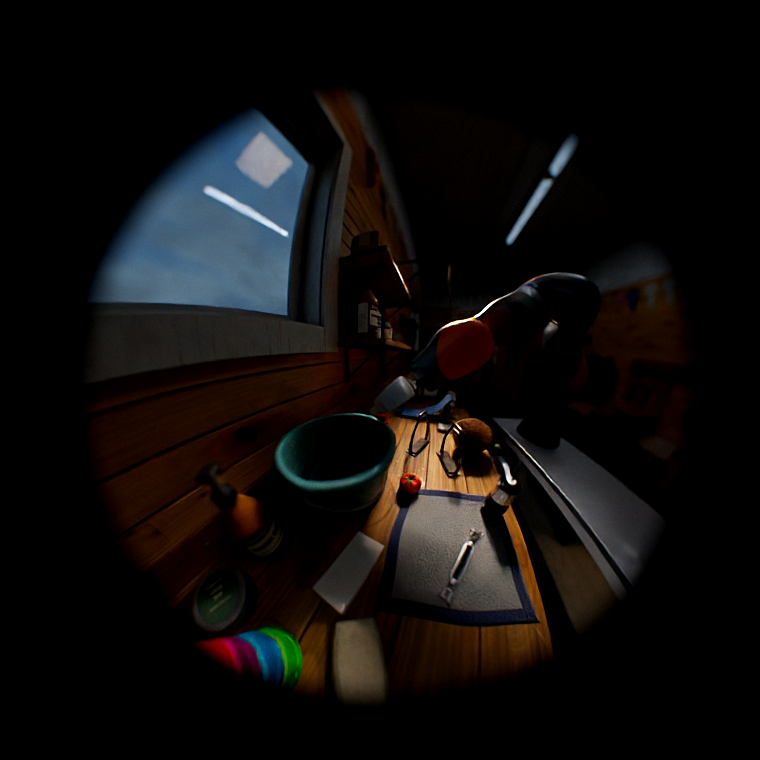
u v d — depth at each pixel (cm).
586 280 11.5
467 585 10.2
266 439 25.1
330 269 34.1
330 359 45.5
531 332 21.3
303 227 27.7
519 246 133.3
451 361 26.0
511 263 185.2
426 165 51.9
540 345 252.0
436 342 27.8
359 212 39.0
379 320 52.1
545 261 134.9
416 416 72.7
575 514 14.4
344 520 22.6
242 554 10.6
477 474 34.7
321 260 31.5
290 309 35.1
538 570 21.3
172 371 8.3
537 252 125.6
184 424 10.0
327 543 17.9
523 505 76.5
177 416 9.1
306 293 36.2
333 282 37.0
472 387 394.8
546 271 160.6
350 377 59.3
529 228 91.1
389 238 77.3
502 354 337.3
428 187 79.4
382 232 64.7
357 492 18.6
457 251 198.5
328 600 8.0
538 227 81.9
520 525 45.9
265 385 24.7
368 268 40.6
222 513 8.7
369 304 40.5
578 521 12.7
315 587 9.3
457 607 7.4
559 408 38.5
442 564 14.4
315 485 14.9
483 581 10.1
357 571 13.0
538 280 21.2
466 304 333.2
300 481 15.1
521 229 99.6
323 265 32.3
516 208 71.5
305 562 13.6
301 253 31.6
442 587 10.8
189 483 9.2
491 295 299.9
